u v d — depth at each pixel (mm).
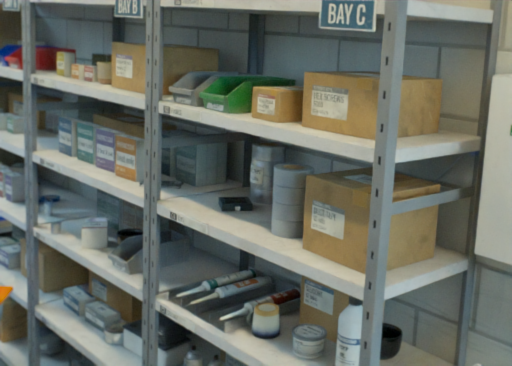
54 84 2730
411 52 2017
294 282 2475
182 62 2434
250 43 2472
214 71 2534
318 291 2107
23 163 3869
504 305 1866
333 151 1662
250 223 2097
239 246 1962
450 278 1987
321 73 1777
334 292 2060
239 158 2643
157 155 2232
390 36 1506
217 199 2359
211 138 2412
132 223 2926
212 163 2548
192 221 2116
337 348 1856
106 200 3097
